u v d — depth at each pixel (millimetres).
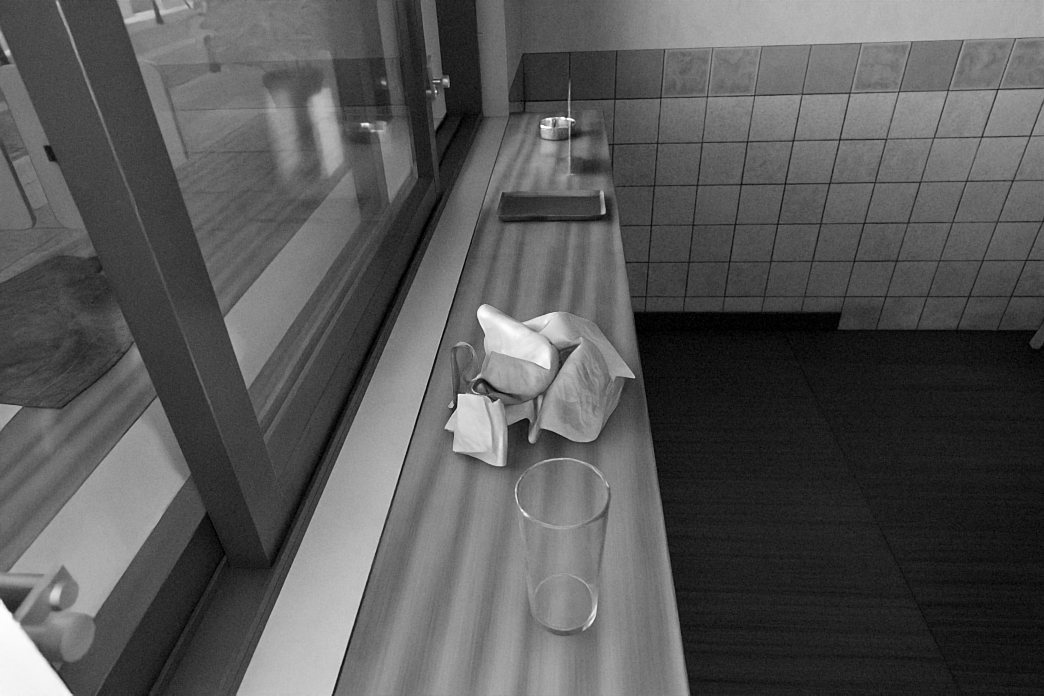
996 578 1635
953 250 2383
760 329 2606
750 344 2536
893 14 1988
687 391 2309
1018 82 2066
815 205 2328
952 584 1626
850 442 2061
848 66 2075
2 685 187
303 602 506
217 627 477
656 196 2351
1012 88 2077
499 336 688
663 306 2594
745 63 2092
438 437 658
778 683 1439
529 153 1411
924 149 2197
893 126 2164
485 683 447
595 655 460
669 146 2251
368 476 617
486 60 1604
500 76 1622
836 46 2047
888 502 1853
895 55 2049
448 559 534
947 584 1627
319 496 593
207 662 455
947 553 1703
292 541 536
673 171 2297
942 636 1514
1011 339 2493
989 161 2204
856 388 2285
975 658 1468
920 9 1976
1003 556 1688
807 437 2088
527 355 662
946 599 1592
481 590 508
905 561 1687
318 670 459
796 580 1654
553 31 2080
